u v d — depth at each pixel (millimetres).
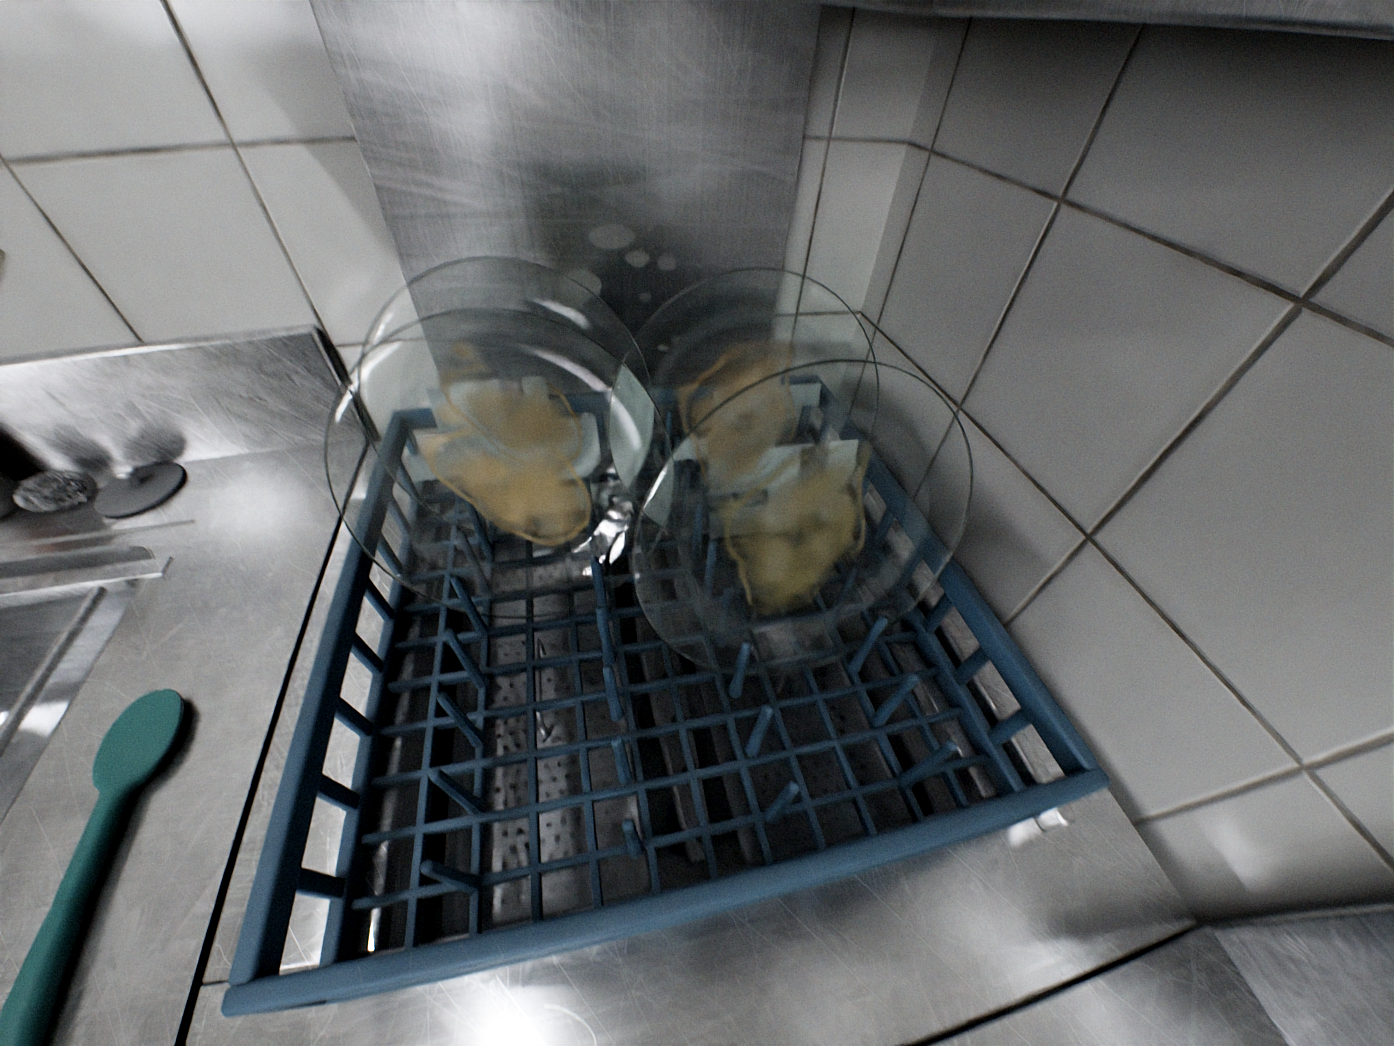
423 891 302
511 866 429
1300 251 243
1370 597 236
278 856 241
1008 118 403
